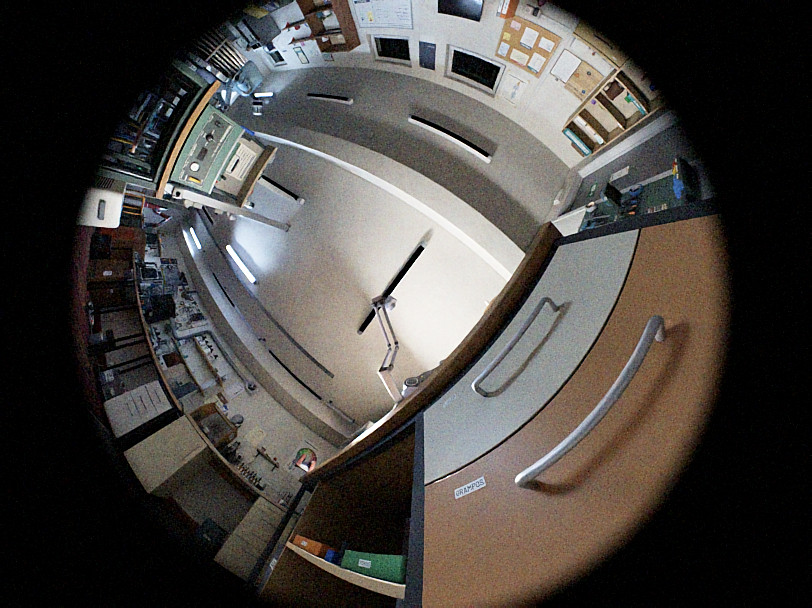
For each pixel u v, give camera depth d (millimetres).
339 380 2024
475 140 1395
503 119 1263
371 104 1437
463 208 1367
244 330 2035
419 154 1518
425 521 97
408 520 463
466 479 120
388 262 1738
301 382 2019
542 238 272
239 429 1160
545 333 178
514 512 55
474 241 1400
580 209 842
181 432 439
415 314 1779
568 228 953
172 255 1702
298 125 1584
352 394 2033
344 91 1414
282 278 1929
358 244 1749
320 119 1541
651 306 51
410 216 1644
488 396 203
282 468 1144
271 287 1974
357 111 1477
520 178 1402
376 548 248
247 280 2032
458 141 1381
